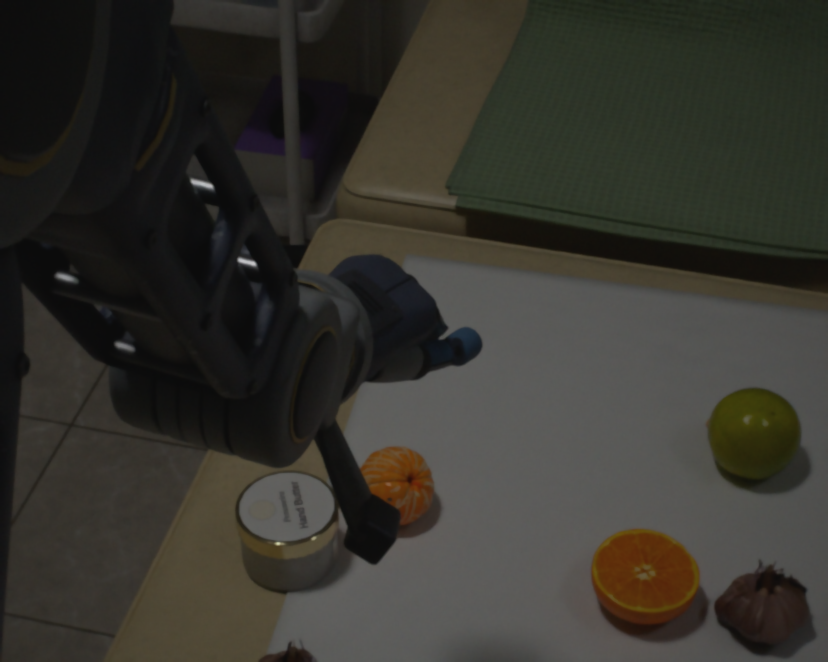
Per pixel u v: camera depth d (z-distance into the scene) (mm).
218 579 1075
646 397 1220
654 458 1168
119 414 607
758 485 1148
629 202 1385
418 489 1088
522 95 1512
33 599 1945
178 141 438
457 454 1168
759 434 1112
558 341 1269
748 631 1015
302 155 2266
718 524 1118
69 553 2003
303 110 2352
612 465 1162
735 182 1405
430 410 1205
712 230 1360
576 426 1193
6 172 299
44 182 318
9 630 1907
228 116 2482
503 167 1421
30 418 2193
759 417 1115
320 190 2330
